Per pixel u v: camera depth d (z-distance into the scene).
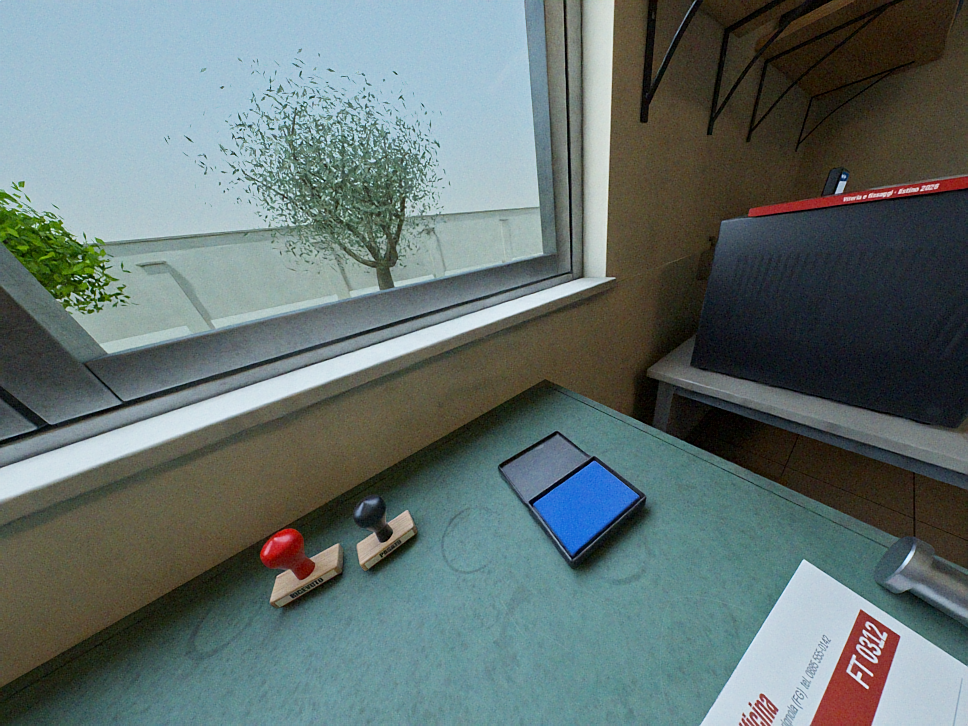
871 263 0.392
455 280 0.422
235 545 0.293
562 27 0.401
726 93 0.641
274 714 0.179
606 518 0.248
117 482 0.224
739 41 0.607
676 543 0.233
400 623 0.213
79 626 0.236
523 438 0.388
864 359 0.433
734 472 0.283
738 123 0.729
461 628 0.204
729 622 0.184
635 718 0.154
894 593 0.183
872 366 0.429
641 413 0.946
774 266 0.477
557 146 0.461
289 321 0.310
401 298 0.379
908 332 0.389
